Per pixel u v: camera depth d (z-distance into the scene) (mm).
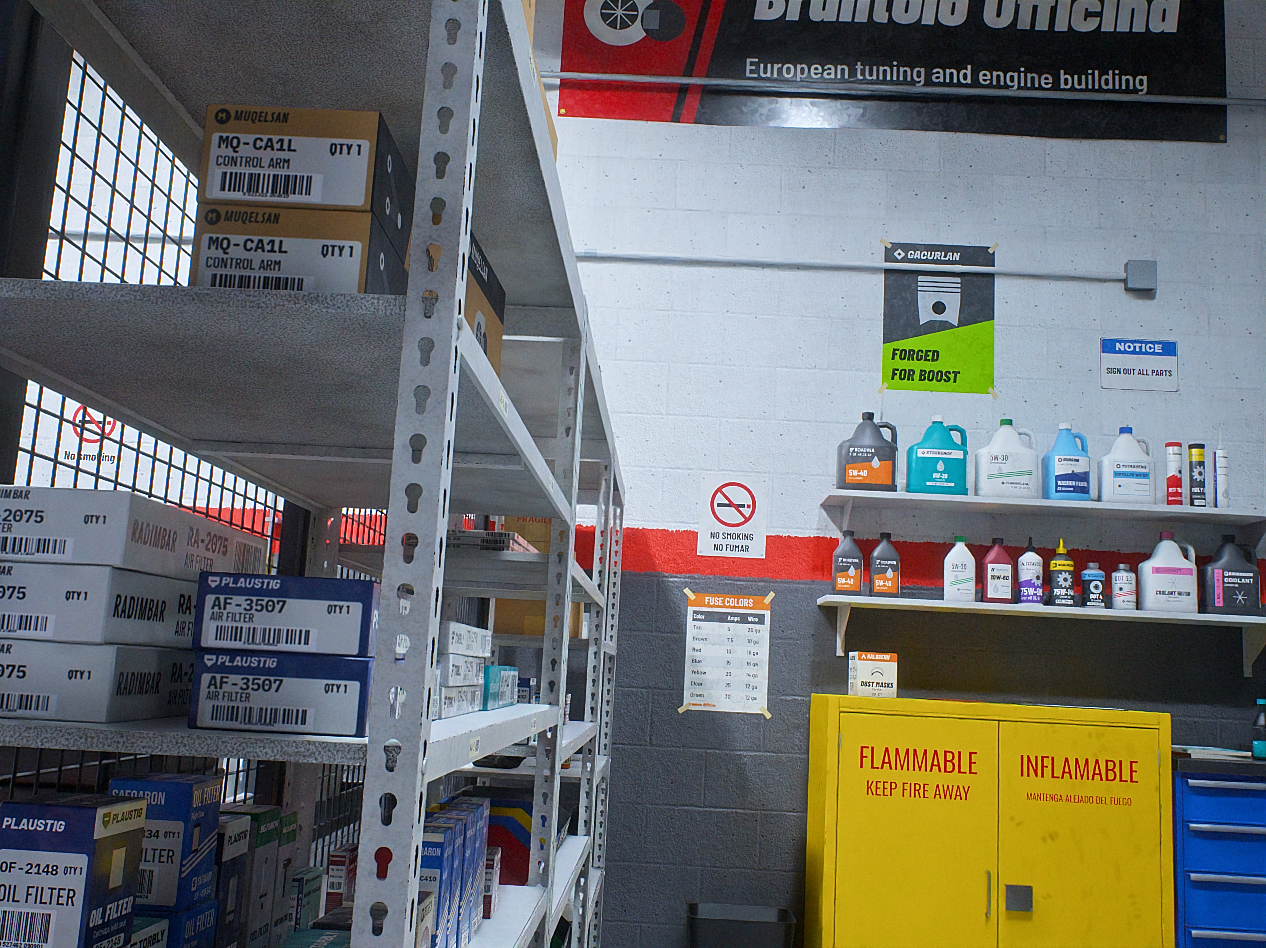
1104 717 3796
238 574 953
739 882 4197
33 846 934
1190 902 3721
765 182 4614
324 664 939
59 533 960
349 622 947
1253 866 3734
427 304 927
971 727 3800
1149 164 4595
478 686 1579
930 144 4626
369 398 1228
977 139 4625
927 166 4612
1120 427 4277
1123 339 4484
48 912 925
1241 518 4197
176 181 4662
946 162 4613
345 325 964
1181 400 4444
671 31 4716
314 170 1006
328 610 948
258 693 935
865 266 4528
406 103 1411
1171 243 4543
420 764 875
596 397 2634
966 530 4382
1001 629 4321
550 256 1908
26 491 966
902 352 4494
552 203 1578
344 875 1712
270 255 994
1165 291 4513
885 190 4599
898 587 4171
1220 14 4677
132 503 970
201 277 991
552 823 2004
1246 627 4298
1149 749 3778
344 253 995
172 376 1176
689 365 4503
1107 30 4678
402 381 914
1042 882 3720
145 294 933
